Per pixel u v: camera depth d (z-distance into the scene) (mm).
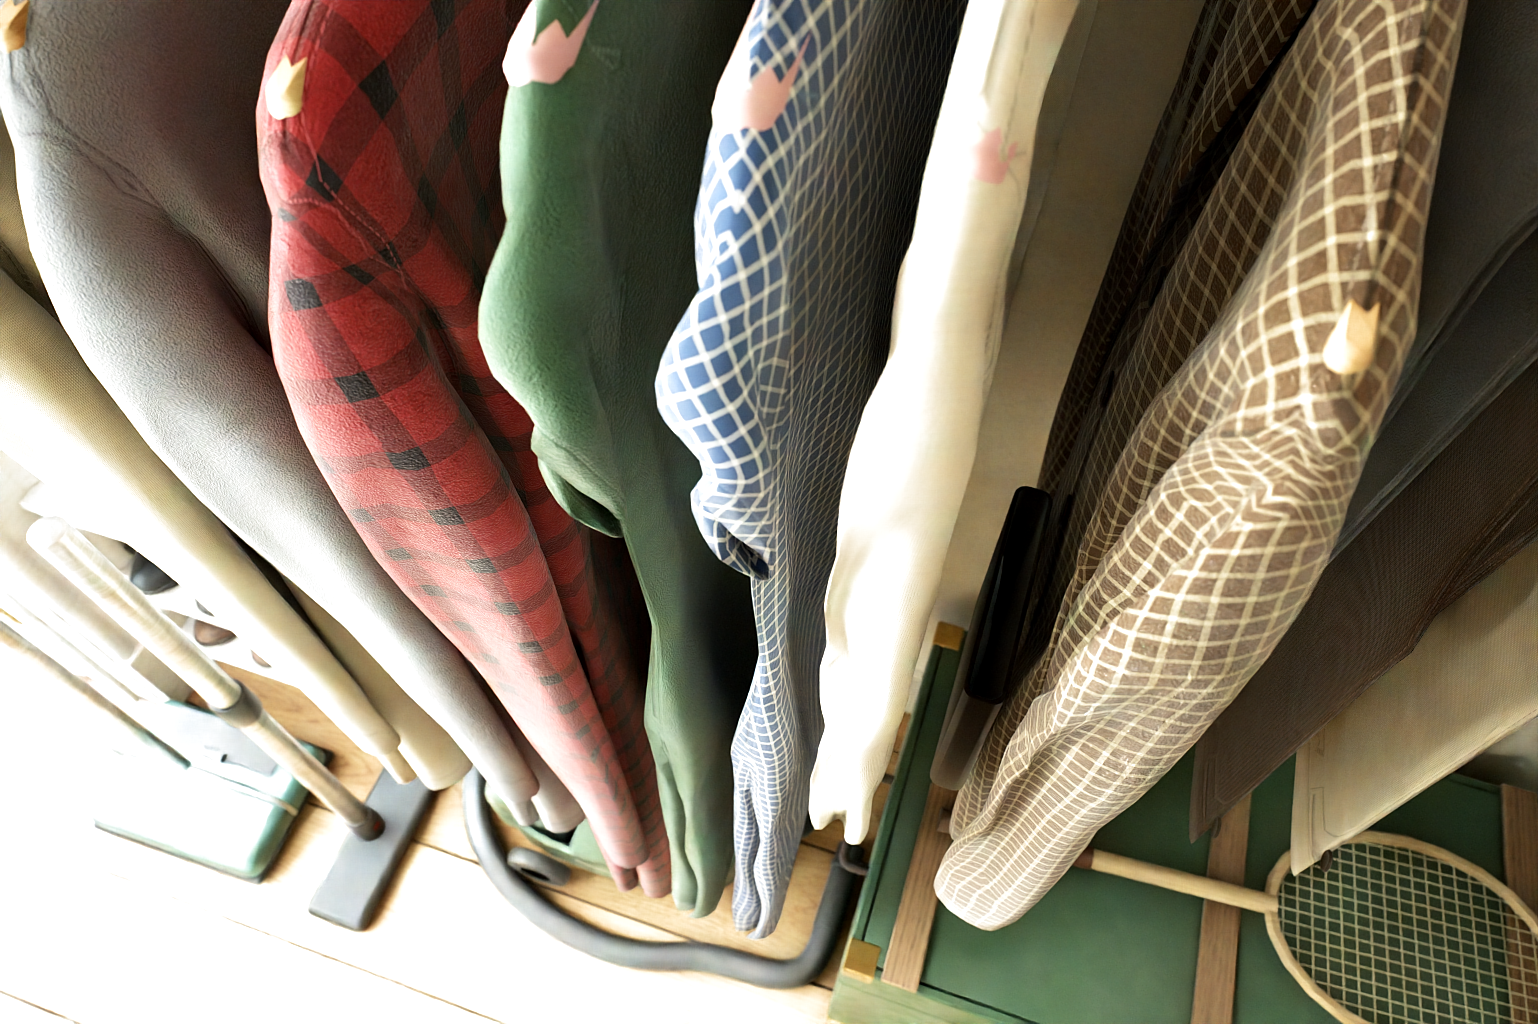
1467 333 441
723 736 829
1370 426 287
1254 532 310
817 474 561
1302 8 428
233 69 427
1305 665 587
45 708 1757
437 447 436
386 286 383
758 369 338
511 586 532
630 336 406
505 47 419
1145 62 757
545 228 310
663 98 365
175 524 619
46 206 378
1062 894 1205
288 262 356
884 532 372
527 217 306
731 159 287
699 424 333
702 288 301
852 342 478
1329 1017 1138
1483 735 521
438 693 744
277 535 580
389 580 608
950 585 1426
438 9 362
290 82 325
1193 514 339
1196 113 514
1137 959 1168
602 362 374
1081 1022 1133
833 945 1540
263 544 594
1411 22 297
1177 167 527
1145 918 1192
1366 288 277
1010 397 1087
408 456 434
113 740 1724
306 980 1535
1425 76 291
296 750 1330
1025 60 280
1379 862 1228
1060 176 856
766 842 812
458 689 746
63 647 1585
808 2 294
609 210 350
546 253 315
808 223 346
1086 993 1149
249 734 1245
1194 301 432
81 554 914
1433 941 1181
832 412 512
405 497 462
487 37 402
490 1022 1508
